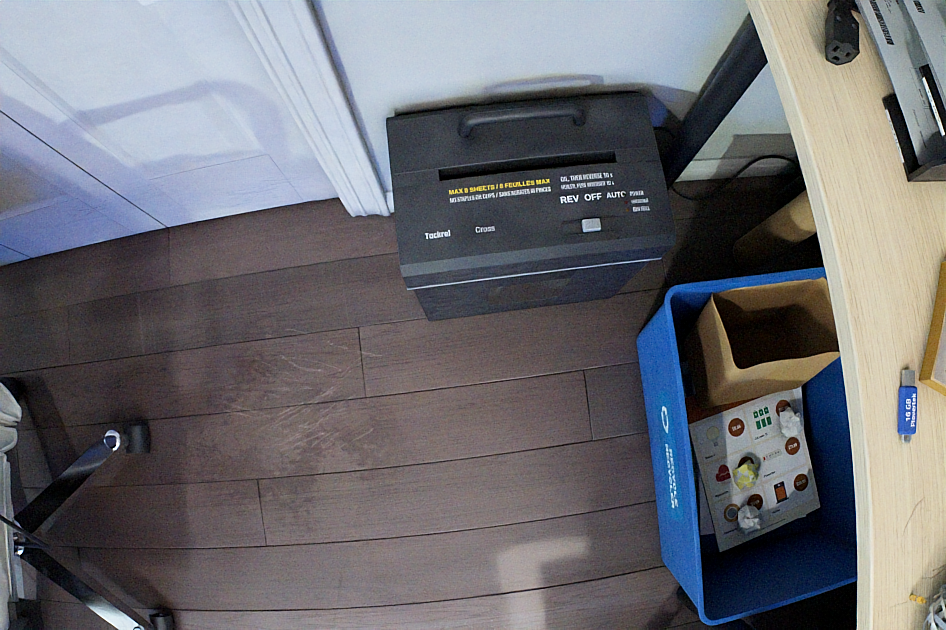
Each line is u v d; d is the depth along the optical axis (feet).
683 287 2.897
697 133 2.634
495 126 2.651
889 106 1.489
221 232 3.991
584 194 2.601
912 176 1.439
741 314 3.360
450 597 3.643
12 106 2.110
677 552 3.182
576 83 2.679
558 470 3.749
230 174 3.346
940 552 1.316
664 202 2.594
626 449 3.760
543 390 3.818
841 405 3.333
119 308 3.930
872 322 1.413
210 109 2.639
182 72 2.294
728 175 3.949
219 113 2.702
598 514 3.705
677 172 3.079
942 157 1.450
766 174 3.975
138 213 3.616
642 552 3.664
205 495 3.746
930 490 1.343
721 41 2.357
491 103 2.797
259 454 3.782
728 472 3.406
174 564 3.679
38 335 3.913
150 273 3.961
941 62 1.273
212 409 3.825
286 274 3.943
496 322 3.880
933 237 1.443
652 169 2.616
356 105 2.646
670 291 2.895
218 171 3.278
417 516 3.719
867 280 1.429
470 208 2.599
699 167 3.787
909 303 1.418
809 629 3.546
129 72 2.174
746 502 3.377
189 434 3.803
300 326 3.893
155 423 3.816
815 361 2.969
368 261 3.947
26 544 2.529
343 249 3.959
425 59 2.358
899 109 1.488
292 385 3.842
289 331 3.890
